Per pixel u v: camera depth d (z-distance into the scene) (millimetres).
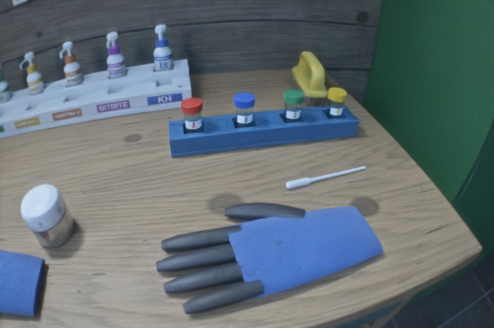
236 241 315
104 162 440
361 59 799
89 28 571
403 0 601
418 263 309
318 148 486
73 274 281
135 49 637
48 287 261
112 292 272
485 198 630
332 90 486
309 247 311
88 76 587
